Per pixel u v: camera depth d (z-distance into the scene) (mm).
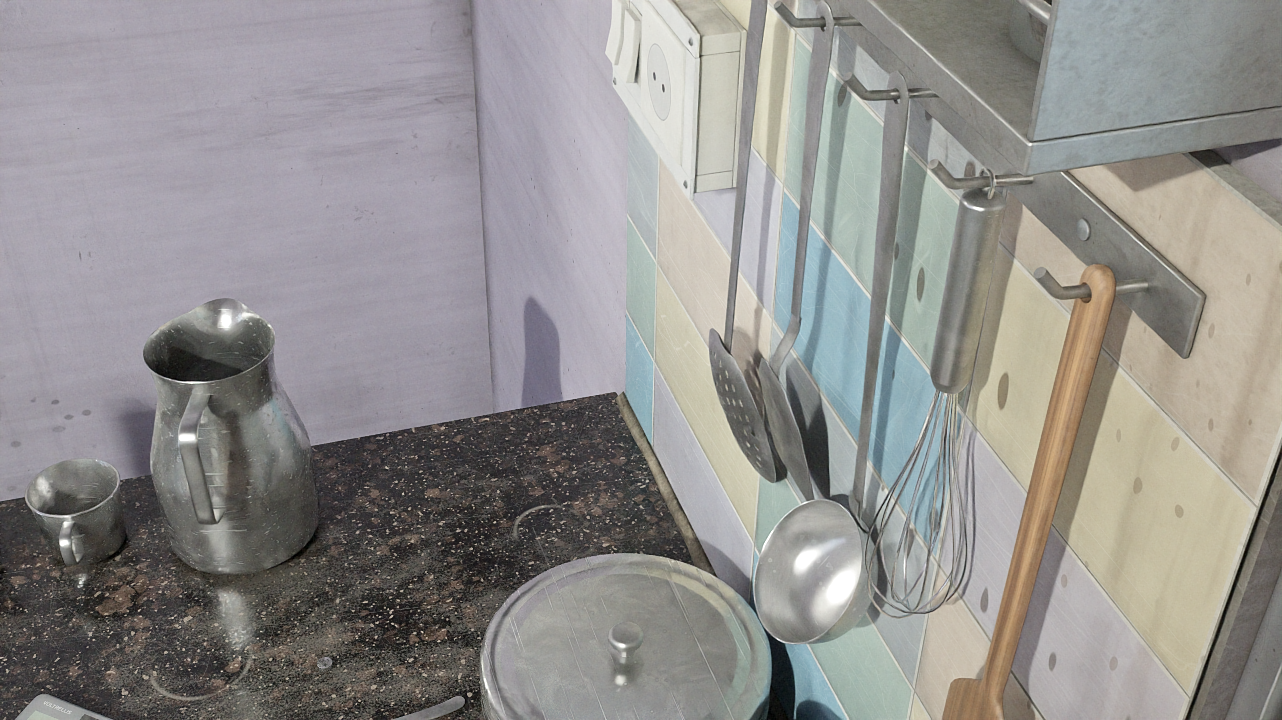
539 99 1568
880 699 887
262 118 1862
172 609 1156
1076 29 418
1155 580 583
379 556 1208
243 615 1152
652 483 1287
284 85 1846
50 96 1765
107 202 1863
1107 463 602
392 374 2150
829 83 807
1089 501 620
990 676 662
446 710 1076
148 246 1915
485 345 2171
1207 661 575
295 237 1973
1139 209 552
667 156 997
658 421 1276
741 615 1040
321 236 1984
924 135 708
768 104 898
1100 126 441
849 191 804
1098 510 615
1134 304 559
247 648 1124
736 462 1082
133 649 1122
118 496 1186
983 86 467
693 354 1141
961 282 629
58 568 1190
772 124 898
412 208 2003
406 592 1175
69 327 1948
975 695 685
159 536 1223
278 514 1162
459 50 1891
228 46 1796
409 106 1915
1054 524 655
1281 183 490
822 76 751
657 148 1016
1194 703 588
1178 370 545
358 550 1213
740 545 1107
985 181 607
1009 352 664
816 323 883
